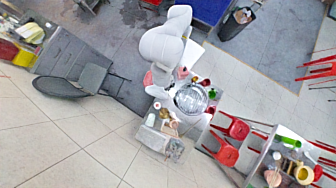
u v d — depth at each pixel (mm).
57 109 568
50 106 551
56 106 586
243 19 1129
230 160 1015
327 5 1582
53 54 810
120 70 1708
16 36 643
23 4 2184
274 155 719
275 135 742
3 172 218
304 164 692
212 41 1656
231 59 1596
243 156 1398
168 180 550
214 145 1456
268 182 665
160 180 521
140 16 1820
